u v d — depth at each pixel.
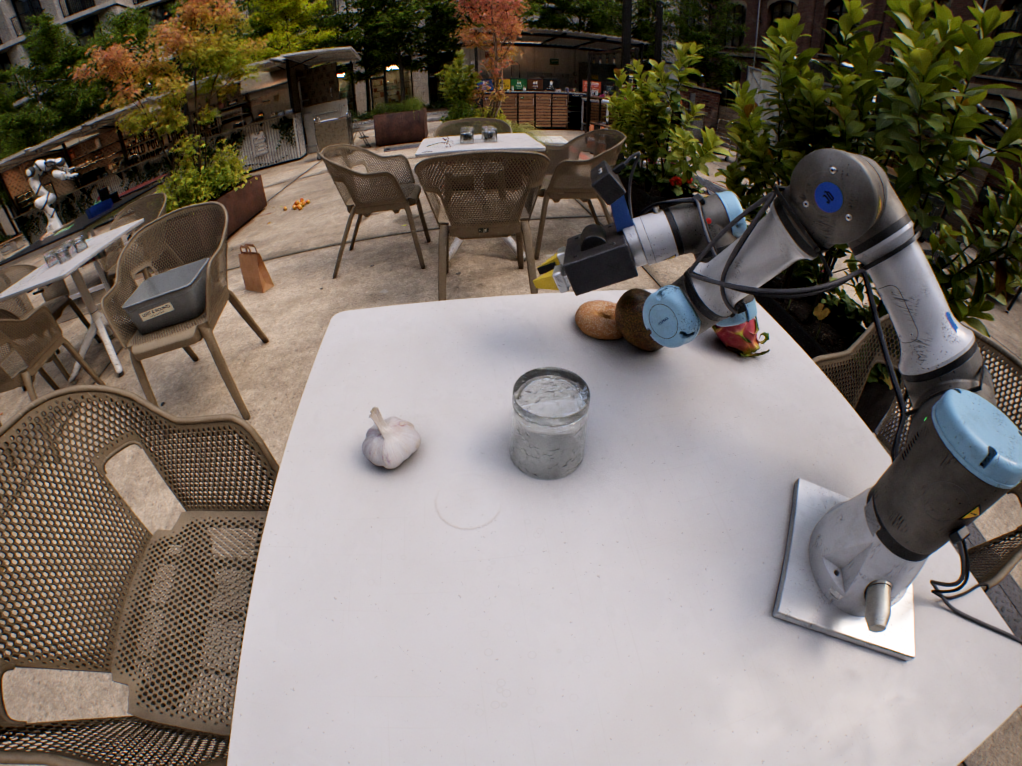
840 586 0.261
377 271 2.506
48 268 1.363
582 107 8.135
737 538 0.352
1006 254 0.540
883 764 0.153
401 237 2.954
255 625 0.282
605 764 0.205
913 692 0.187
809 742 0.186
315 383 0.543
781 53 0.942
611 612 0.308
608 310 0.635
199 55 2.221
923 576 0.268
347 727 0.225
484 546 0.364
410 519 0.386
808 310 1.472
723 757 0.194
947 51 0.476
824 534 0.300
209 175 3.044
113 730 0.274
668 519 0.378
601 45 8.743
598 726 0.231
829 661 0.234
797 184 0.242
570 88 9.928
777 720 0.207
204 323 1.265
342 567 0.340
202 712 0.379
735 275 0.334
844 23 0.748
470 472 0.431
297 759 0.197
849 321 1.387
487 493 0.411
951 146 0.617
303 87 6.776
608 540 0.365
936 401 0.224
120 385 1.680
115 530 0.527
